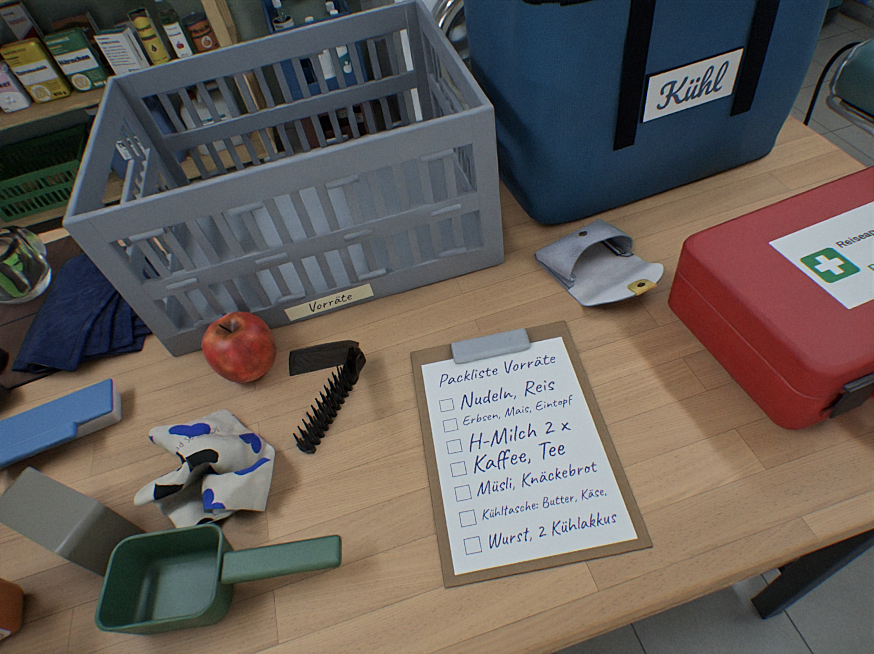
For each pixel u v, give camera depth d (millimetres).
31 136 2364
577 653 1136
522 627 416
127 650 445
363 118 2265
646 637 1136
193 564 479
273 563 432
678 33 542
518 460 497
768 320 452
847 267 474
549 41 517
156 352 650
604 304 602
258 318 580
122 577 454
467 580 440
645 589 421
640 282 571
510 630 416
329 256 704
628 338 569
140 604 462
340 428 549
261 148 2345
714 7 535
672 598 421
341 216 753
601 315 593
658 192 704
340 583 455
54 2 2059
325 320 644
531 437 509
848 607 1119
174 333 613
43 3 2052
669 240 648
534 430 513
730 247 508
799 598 1037
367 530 480
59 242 816
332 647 426
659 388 527
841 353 423
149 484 491
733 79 600
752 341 473
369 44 726
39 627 466
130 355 653
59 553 429
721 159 686
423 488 497
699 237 521
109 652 446
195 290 699
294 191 523
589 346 569
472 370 566
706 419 501
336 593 450
